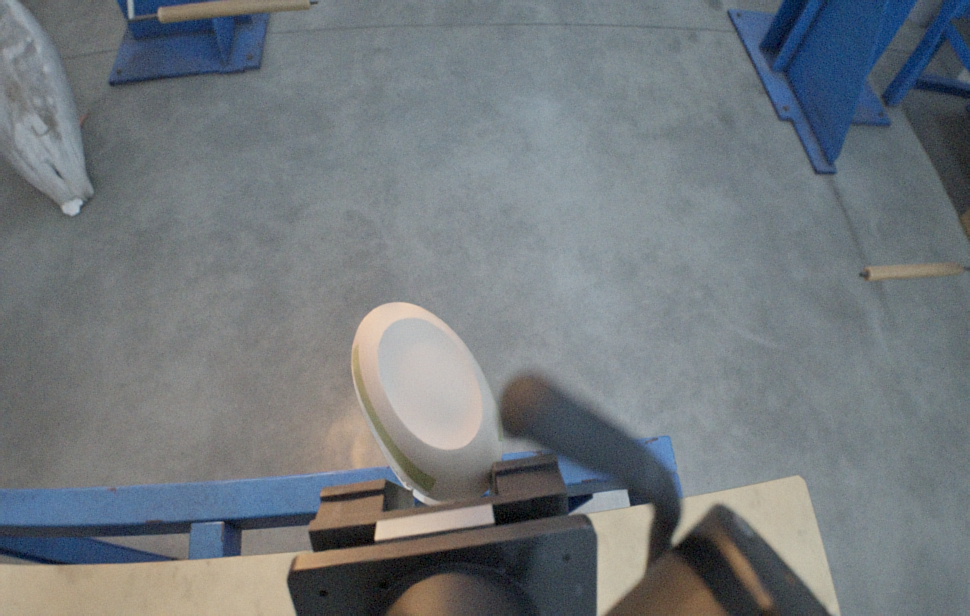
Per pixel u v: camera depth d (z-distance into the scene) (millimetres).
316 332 1411
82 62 1793
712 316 1519
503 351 1426
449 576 153
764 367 1462
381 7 1989
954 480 1352
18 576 358
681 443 1354
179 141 1653
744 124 1868
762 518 422
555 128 1781
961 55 1592
